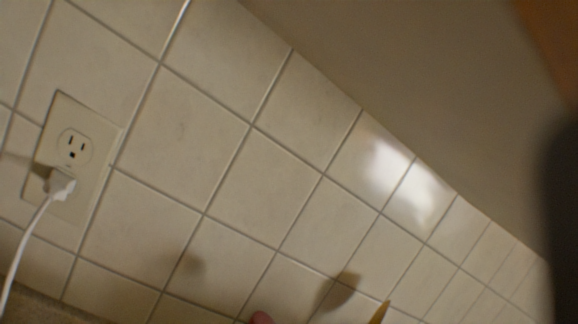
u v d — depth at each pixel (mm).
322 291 452
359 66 180
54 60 270
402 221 449
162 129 319
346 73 233
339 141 378
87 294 355
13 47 255
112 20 274
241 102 331
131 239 348
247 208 375
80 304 357
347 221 422
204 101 321
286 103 345
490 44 64
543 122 75
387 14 90
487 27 59
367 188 413
